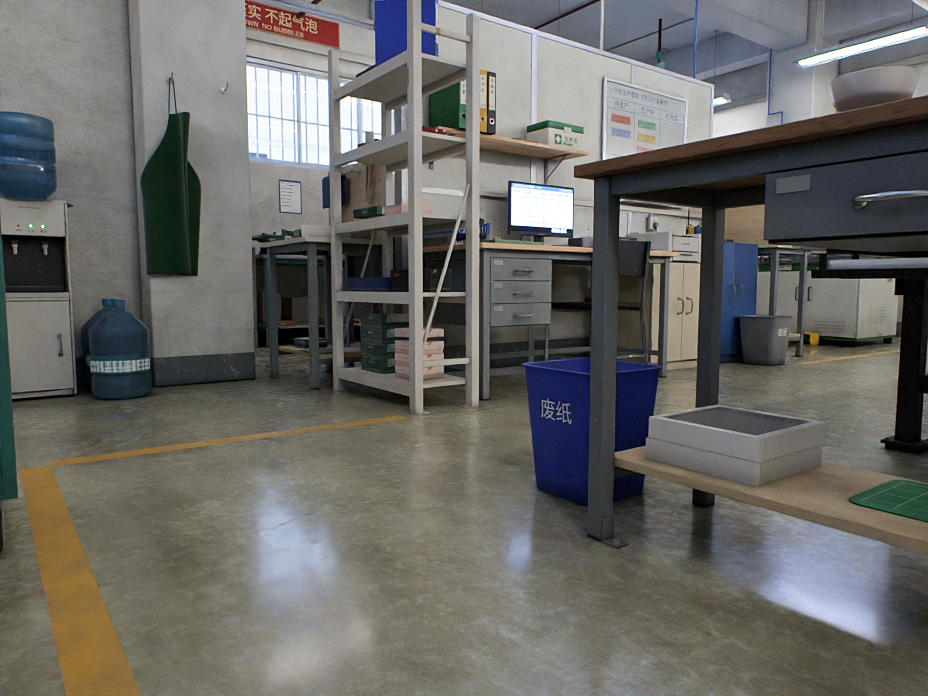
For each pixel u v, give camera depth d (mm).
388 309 3587
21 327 3111
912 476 1921
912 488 1202
